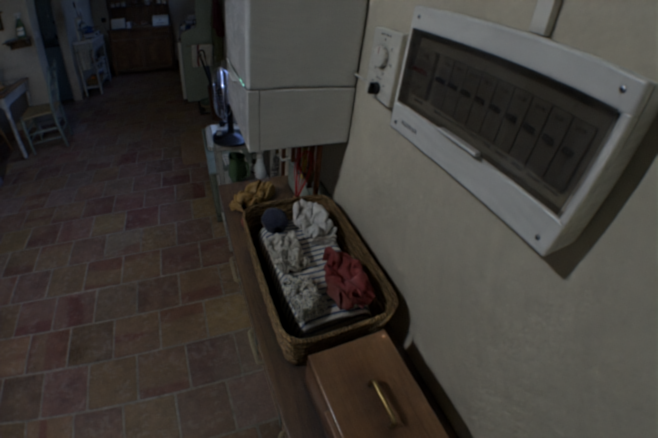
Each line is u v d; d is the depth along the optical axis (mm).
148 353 1446
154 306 1668
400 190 724
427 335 711
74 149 2925
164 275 1851
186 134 3347
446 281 622
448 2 472
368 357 628
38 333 1391
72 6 3568
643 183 268
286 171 1651
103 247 1951
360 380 587
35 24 2522
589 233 338
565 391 382
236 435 1212
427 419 531
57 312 1515
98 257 1878
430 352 708
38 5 3095
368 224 901
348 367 607
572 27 302
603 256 323
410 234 716
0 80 2567
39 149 2875
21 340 1331
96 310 1579
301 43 687
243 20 628
